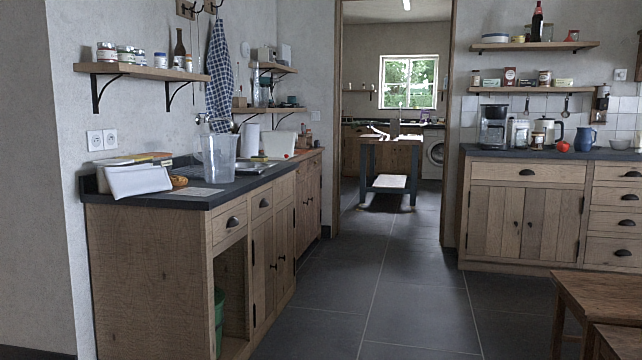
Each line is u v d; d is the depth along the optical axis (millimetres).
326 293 2852
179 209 1632
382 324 2452
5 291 1767
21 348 1783
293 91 3904
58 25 1574
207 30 2641
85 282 1759
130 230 1694
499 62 3494
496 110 3040
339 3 3790
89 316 1789
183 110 2418
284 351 2174
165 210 1646
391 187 5448
